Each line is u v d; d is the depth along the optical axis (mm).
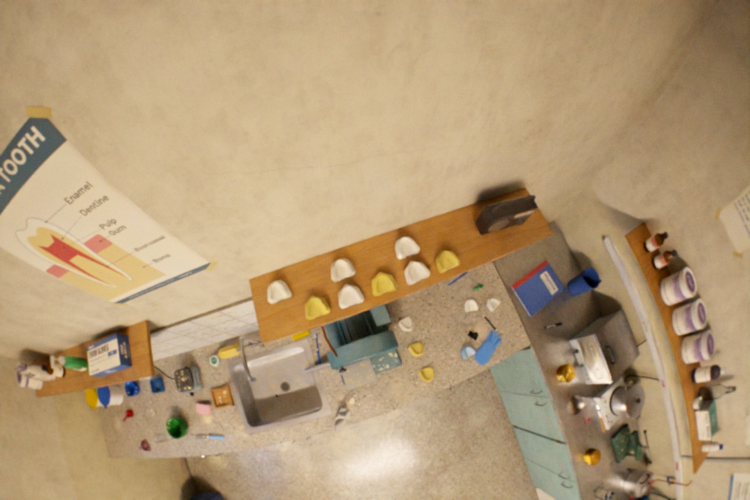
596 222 1280
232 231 589
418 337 1332
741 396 333
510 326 1342
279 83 334
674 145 658
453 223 907
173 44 212
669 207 778
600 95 569
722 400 448
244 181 475
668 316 755
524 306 1391
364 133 487
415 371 1264
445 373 1256
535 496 1541
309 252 826
